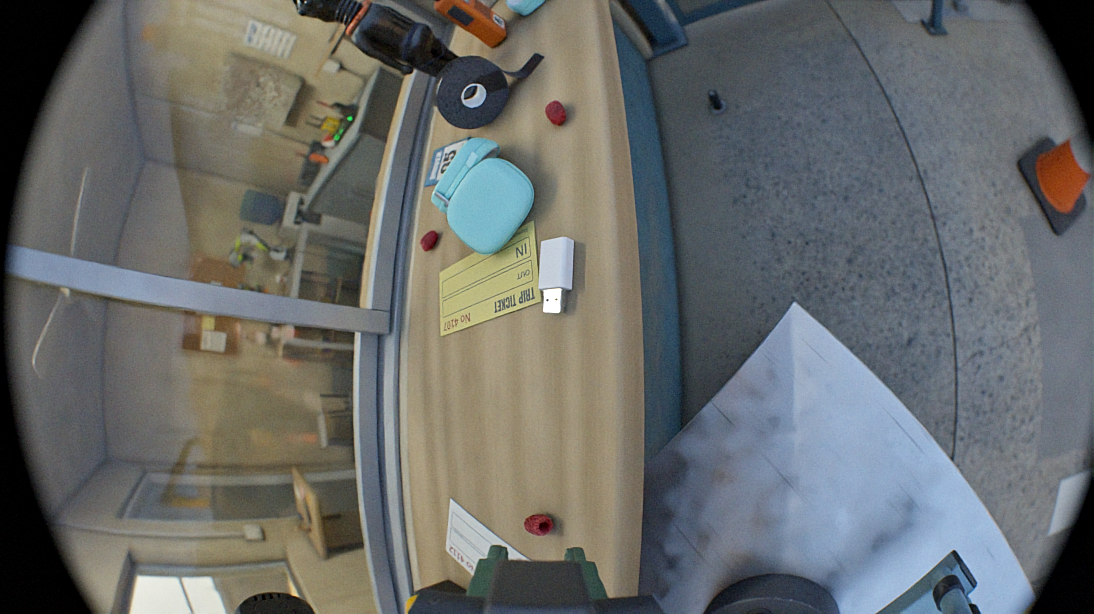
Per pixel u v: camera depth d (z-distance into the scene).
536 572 0.098
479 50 0.443
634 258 0.276
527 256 0.305
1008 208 0.464
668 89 1.363
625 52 1.243
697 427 0.327
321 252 2.762
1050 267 0.336
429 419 0.376
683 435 0.335
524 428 0.284
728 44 1.184
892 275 0.778
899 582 0.158
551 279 0.267
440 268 0.397
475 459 0.319
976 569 0.100
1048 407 0.302
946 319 0.641
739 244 1.125
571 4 0.328
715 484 0.305
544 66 0.336
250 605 0.146
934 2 0.443
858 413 0.231
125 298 0.171
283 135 1.734
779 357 0.287
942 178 0.648
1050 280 0.337
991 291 0.526
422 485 0.375
